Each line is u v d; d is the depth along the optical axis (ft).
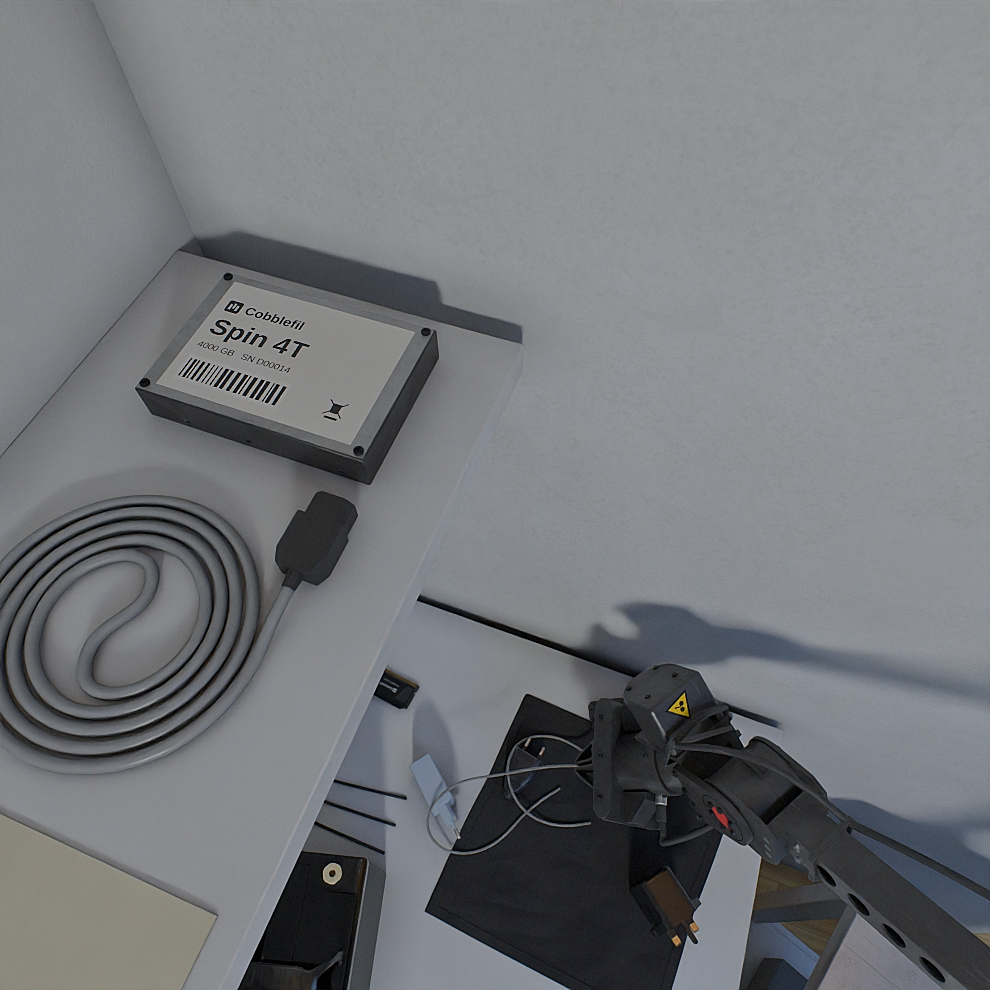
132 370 1.538
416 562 1.303
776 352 1.419
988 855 3.354
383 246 1.569
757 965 4.304
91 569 1.292
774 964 4.086
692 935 2.324
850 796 3.375
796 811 1.904
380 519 1.348
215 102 1.415
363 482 1.382
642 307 1.448
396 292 1.674
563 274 1.452
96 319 1.558
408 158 1.359
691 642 2.635
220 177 1.576
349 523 1.315
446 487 1.381
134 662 1.216
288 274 1.760
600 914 2.587
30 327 1.410
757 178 1.151
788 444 1.617
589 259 1.399
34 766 1.125
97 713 1.152
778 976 3.998
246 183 1.563
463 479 1.410
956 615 1.914
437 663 3.062
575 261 1.415
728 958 2.519
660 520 2.054
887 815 3.406
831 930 4.809
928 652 2.113
